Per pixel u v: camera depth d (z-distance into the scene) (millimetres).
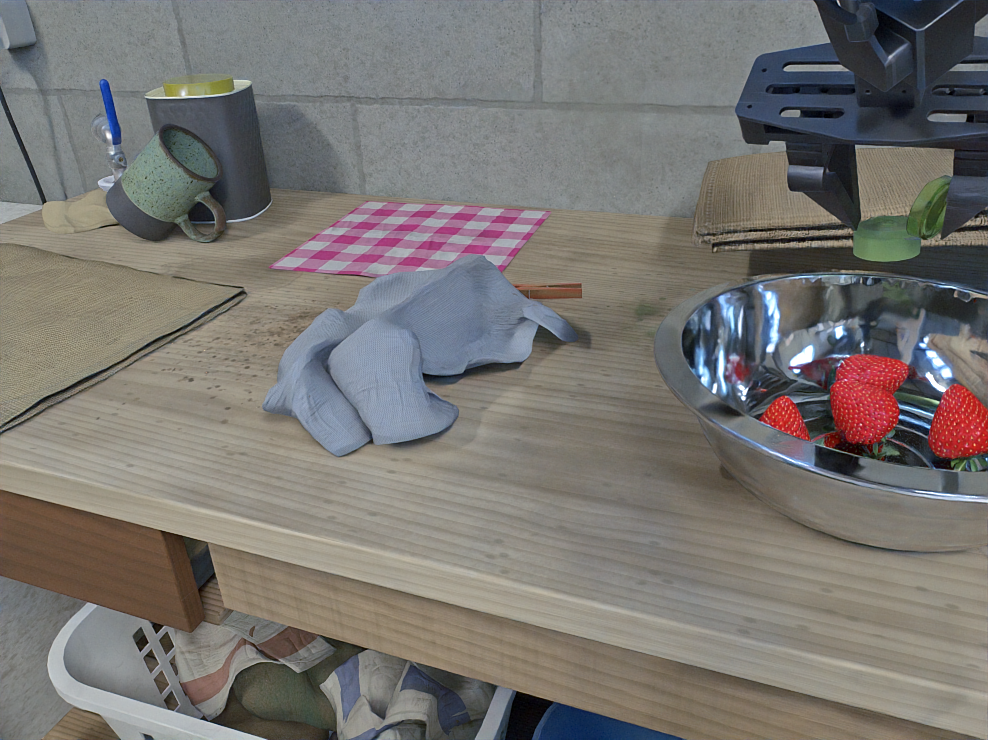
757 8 825
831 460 378
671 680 458
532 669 497
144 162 885
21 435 582
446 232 931
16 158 1299
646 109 911
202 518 500
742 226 673
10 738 1251
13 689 1244
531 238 906
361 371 535
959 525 391
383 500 497
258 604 570
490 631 495
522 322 670
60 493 545
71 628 1030
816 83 420
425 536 465
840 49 358
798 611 403
